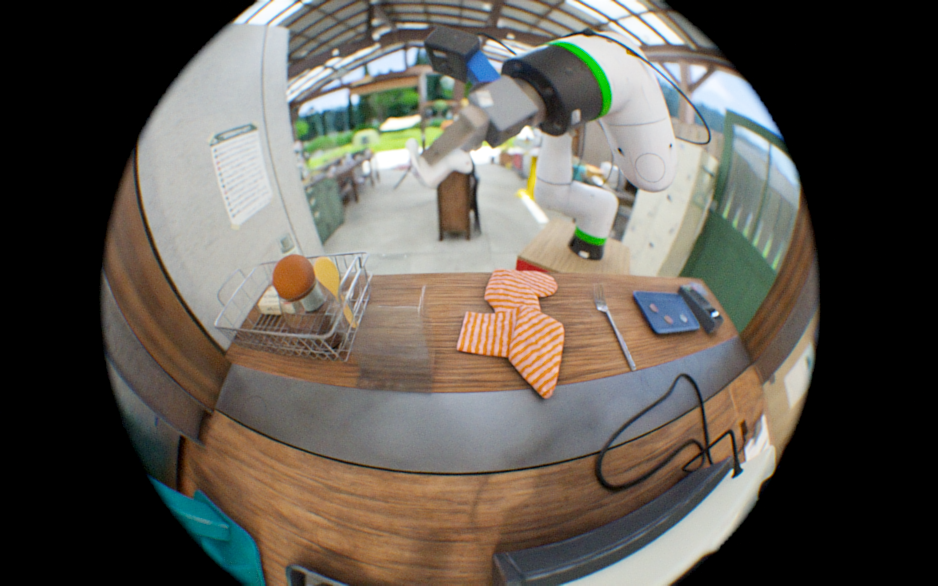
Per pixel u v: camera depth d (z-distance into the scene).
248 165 0.382
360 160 3.301
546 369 0.285
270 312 0.382
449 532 0.157
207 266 0.307
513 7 0.987
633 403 0.255
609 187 1.898
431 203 3.229
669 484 0.140
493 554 0.129
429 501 0.187
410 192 3.707
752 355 0.220
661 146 0.147
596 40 0.080
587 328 0.368
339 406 0.268
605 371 0.302
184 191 0.176
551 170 0.613
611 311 0.396
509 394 0.289
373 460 0.219
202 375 0.200
